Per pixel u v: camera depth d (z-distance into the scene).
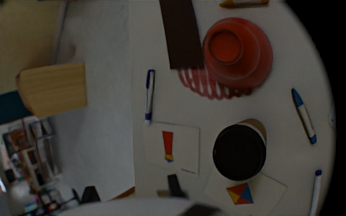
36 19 1.475
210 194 0.325
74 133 2.227
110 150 1.633
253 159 0.153
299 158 0.181
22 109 2.581
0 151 8.127
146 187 0.478
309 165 0.168
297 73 0.156
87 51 1.486
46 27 1.657
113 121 1.463
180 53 0.284
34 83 1.268
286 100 0.182
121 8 1.027
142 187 0.492
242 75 0.192
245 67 0.180
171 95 0.335
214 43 0.190
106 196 2.051
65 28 1.746
